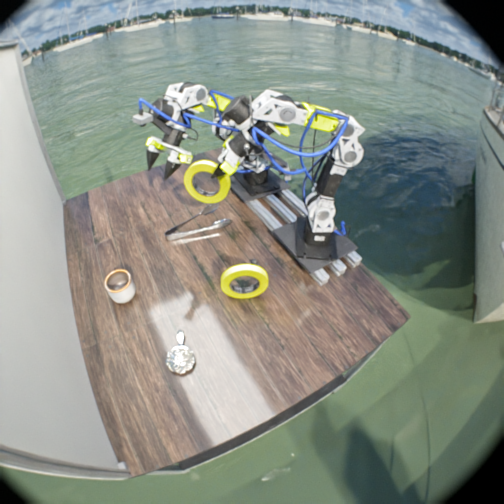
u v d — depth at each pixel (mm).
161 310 788
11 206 514
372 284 832
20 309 419
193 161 1332
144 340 723
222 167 636
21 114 699
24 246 543
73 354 612
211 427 571
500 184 1077
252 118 584
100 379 639
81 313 774
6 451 173
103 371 655
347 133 606
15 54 617
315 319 761
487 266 1225
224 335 736
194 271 882
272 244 954
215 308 793
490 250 1195
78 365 610
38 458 221
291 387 634
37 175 810
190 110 707
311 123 591
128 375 653
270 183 1114
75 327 729
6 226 462
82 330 735
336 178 712
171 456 518
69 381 504
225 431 564
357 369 1035
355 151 642
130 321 762
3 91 519
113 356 687
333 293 816
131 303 803
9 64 562
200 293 827
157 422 574
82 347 698
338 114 572
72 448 349
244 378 655
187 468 894
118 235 997
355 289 823
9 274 419
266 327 750
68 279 857
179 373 663
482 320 1257
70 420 407
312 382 639
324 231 841
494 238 1134
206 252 934
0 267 388
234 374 662
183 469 891
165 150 751
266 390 632
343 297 805
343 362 669
